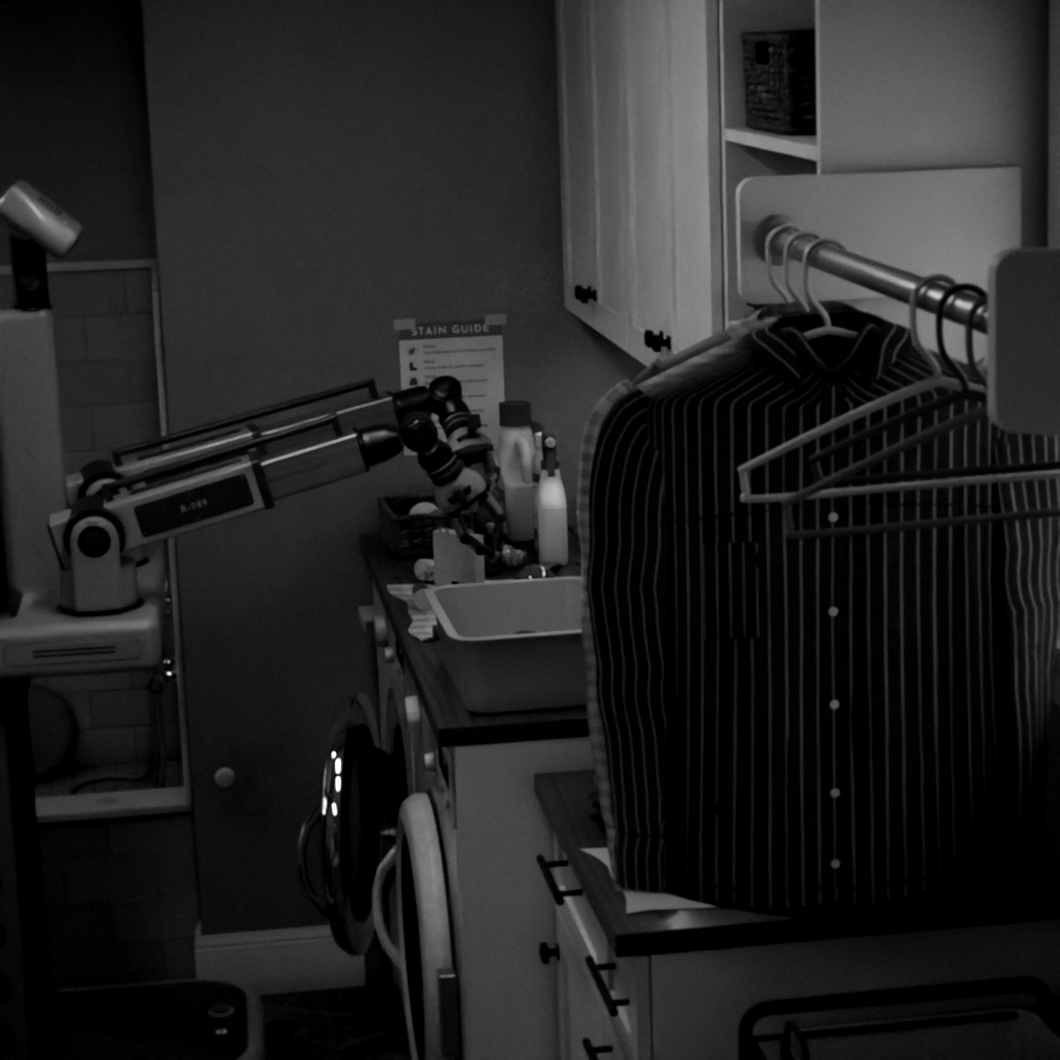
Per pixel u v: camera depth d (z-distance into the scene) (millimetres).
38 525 4386
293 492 4275
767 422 2977
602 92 4656
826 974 3289
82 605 4204
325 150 5140
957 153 3234
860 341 2968
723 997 3273
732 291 3789
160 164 5095
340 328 5216
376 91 5133
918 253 3232
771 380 2967
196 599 5281
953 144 3231
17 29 5772
